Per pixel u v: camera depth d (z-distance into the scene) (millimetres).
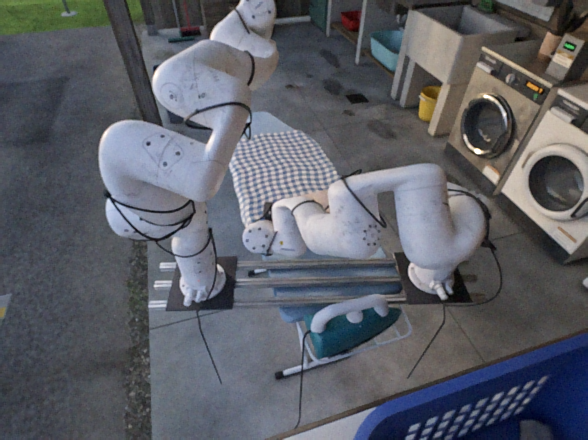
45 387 1663
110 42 4741
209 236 848
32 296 2005
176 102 511
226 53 593
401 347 1802
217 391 1649
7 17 5449
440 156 2958
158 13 4788
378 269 1065
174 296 965
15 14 5553
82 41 4761
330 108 3514
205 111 509
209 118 516
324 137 3150
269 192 1305
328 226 639
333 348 869
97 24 5244
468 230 571
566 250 2107
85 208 2508
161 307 951
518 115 2223
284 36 4919
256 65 649
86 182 2707
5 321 1897
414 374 1708
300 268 1066
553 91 2014
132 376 1700
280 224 824
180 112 526
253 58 638
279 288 1016
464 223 584
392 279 1015
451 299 963
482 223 581
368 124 3307
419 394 548
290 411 1591
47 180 2721
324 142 3095
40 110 3468
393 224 2407
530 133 2215
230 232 2348
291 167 1411
